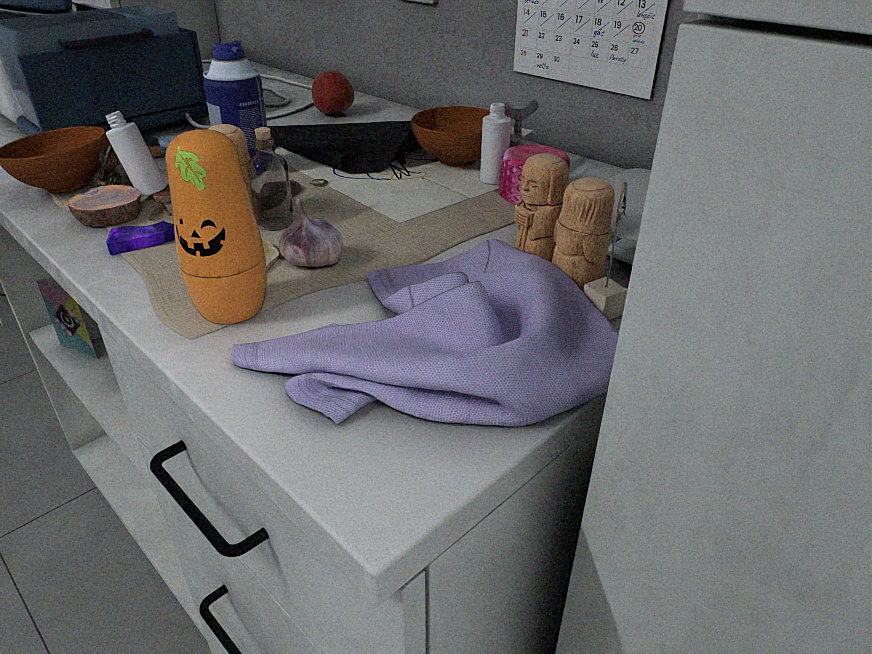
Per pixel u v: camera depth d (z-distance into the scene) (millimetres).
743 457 321
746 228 275
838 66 228
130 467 1466
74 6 1005
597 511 416
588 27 787
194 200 460
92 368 1229
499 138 744
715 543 355
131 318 533
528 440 415
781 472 308
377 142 905
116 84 881
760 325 287
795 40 235
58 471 1600
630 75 773
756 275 280
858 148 234
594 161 850
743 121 259
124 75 883
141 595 1316
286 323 528
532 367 420
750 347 295
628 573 418
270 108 1059
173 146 451
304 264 587
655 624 418
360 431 422
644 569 405
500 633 507
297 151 860
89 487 1557
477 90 958
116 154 714
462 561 401
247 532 562
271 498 407
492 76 928
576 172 816
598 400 454
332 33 1145
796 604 332
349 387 428
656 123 778
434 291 486
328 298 560
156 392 602
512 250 581
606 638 463
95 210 660
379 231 671
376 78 1108
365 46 1097
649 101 774
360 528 357
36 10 972
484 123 743
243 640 777
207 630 955
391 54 1059
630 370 351
